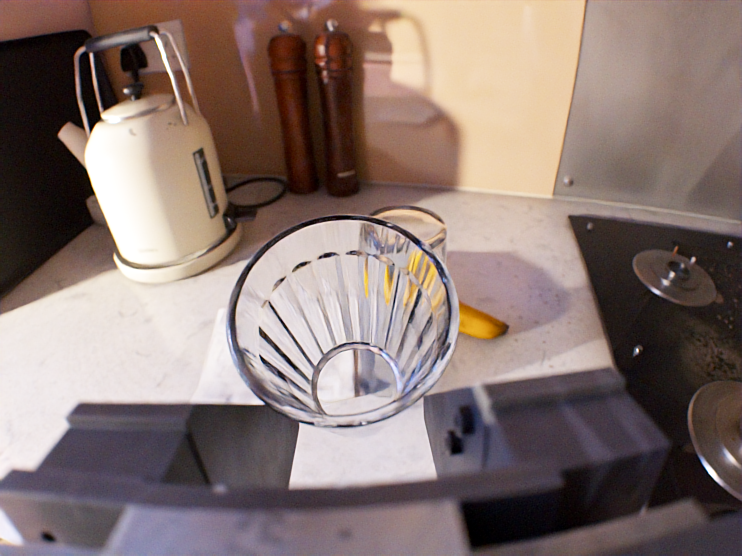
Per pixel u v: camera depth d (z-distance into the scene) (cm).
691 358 34.7
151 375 36.9
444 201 63.3
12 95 47.6
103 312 44.4
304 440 31.5
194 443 6.3
